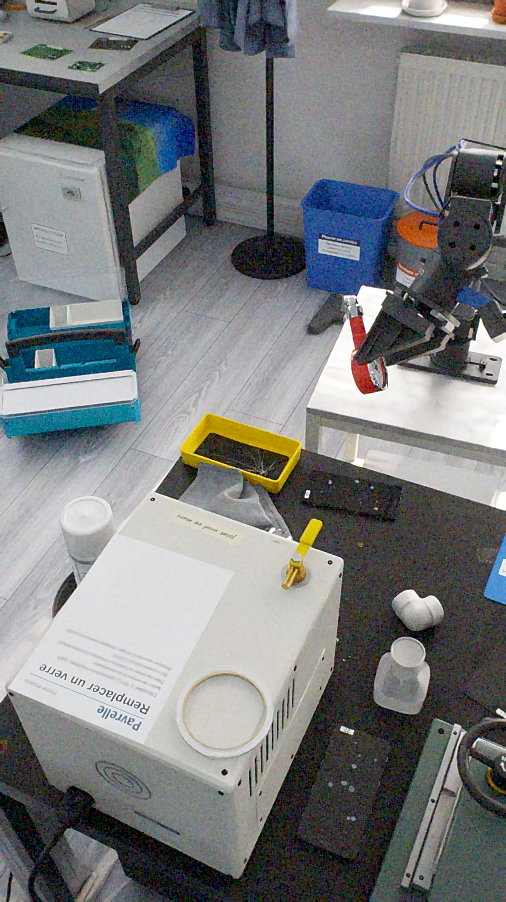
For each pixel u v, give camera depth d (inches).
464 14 95.83
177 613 33.33
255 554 35.42
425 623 42.82
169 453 95.02
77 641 32.48
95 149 105.03
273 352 108.13
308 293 117.74
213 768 28.73
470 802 31.22
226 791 28.32
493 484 73.49
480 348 62.14
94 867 62.97
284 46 98.23
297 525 49.07
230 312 114.78
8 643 77.30
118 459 94.48
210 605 33.58
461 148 38.42
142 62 99.88
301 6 107.14
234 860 33.03
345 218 108.20
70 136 107.95
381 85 109.48
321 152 119.57
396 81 108.30
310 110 116.04
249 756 29.23
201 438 54.36
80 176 101.95
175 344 109.78
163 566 35.05
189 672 31.42
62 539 86.18
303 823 36.50
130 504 89.50
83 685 31.10
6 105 138.42
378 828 36.49
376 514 49.30
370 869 35.28
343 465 52.56
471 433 55.54
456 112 103.46
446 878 29.37
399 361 41.76
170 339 110.59
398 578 46.16
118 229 108.09
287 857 35.69
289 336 110.55
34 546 85.58
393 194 111.88
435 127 105.94
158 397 102.13
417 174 44.04
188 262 124.26
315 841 35.95
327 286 117.36
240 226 131.62
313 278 117.33
